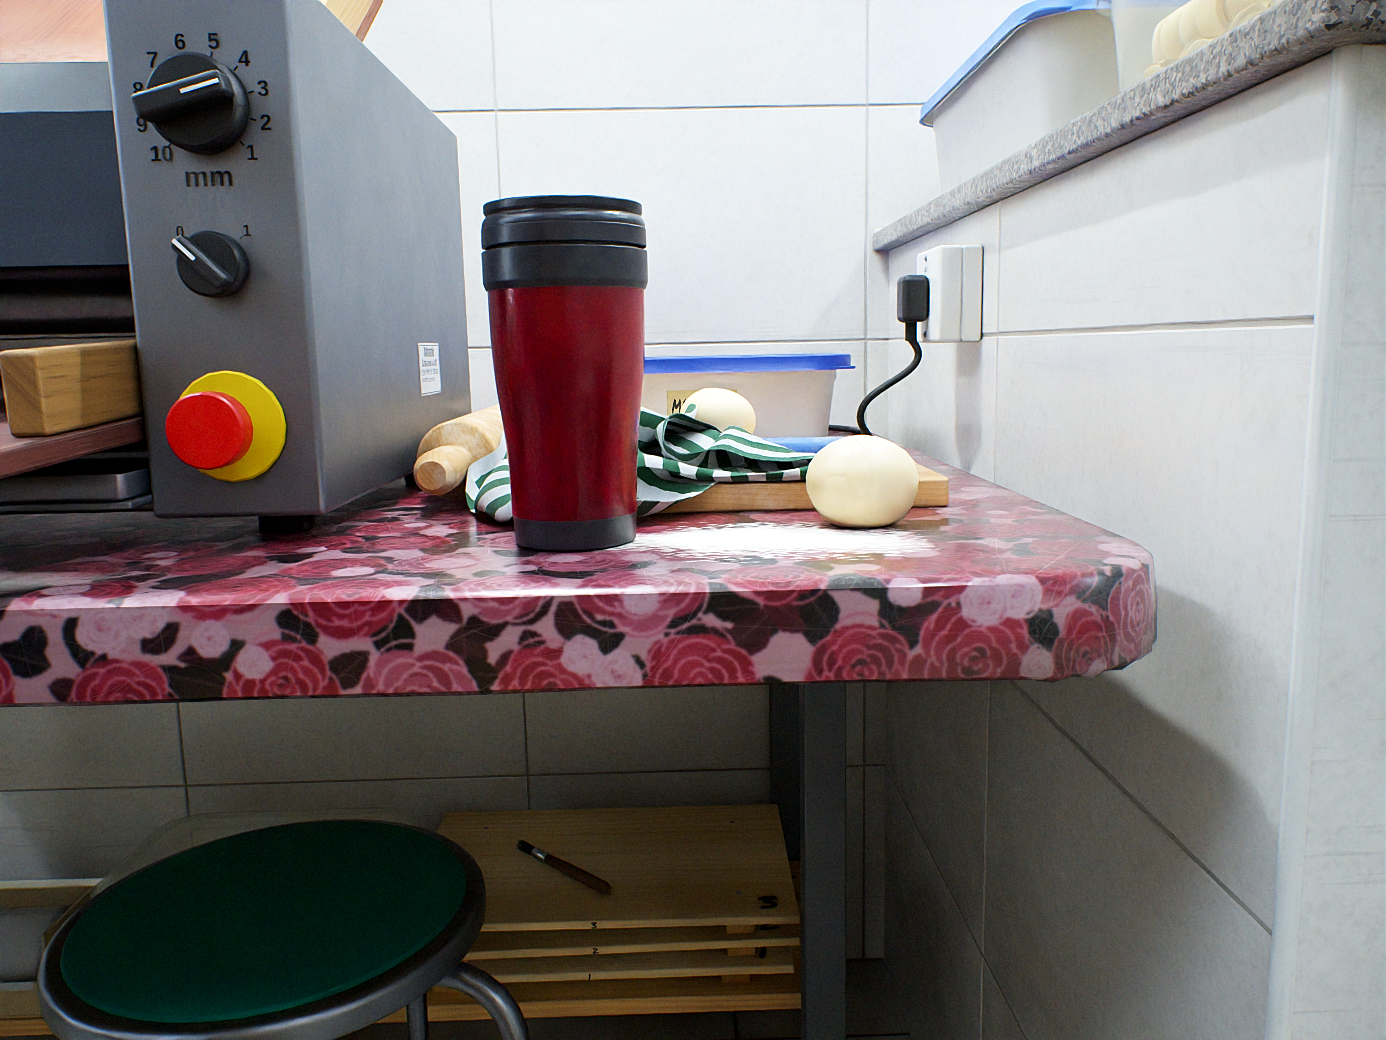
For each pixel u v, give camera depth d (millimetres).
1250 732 508
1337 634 463
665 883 1149
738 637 461
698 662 463
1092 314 687
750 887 1137
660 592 458
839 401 1348
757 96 1288
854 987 1405
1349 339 444
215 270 536
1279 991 491
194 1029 633
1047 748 790
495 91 1281
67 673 455
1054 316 755
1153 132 595
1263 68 461
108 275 677
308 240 562
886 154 1303
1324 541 457
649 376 1045
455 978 737
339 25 624
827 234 1316
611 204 513
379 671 459
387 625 456
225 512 579
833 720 994
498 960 1105
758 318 1329
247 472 573
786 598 460
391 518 664
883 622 462
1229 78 480
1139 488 623
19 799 1401
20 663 454
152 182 551
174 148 549
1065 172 728
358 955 696
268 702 1389
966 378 983
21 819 1405
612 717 1404
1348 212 435
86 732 1389
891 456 582
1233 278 514
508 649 459
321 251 582
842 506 579
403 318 758
